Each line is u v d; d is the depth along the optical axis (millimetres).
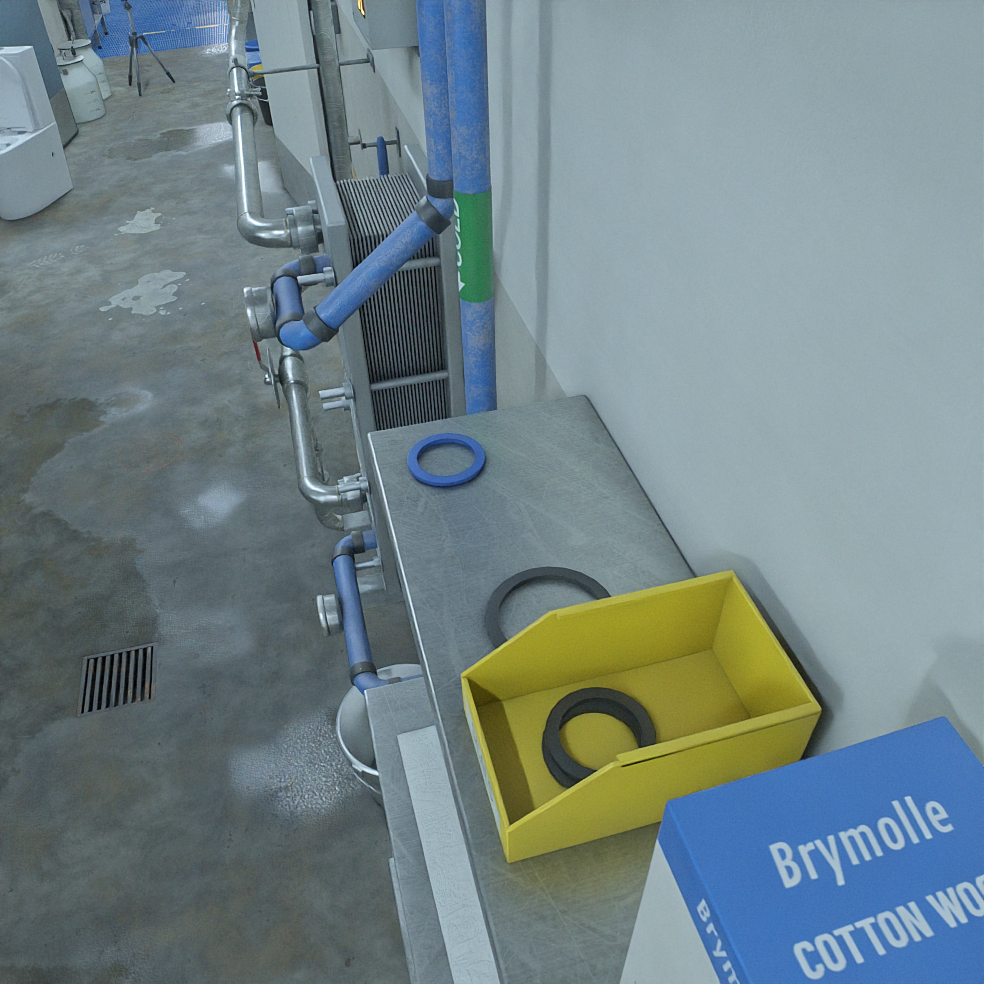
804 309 391
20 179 4301
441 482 653
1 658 2200
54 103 5146
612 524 619
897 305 327
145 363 3282
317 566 2429
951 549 323
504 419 720
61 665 2180
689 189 481
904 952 211
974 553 311
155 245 4101
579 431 704
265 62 4064
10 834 1825
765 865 230
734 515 506
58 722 2047
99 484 2733
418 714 916
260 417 2986
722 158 437
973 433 300
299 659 2179
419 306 1062
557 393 841
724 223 449
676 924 258
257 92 1482
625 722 486
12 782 1923
